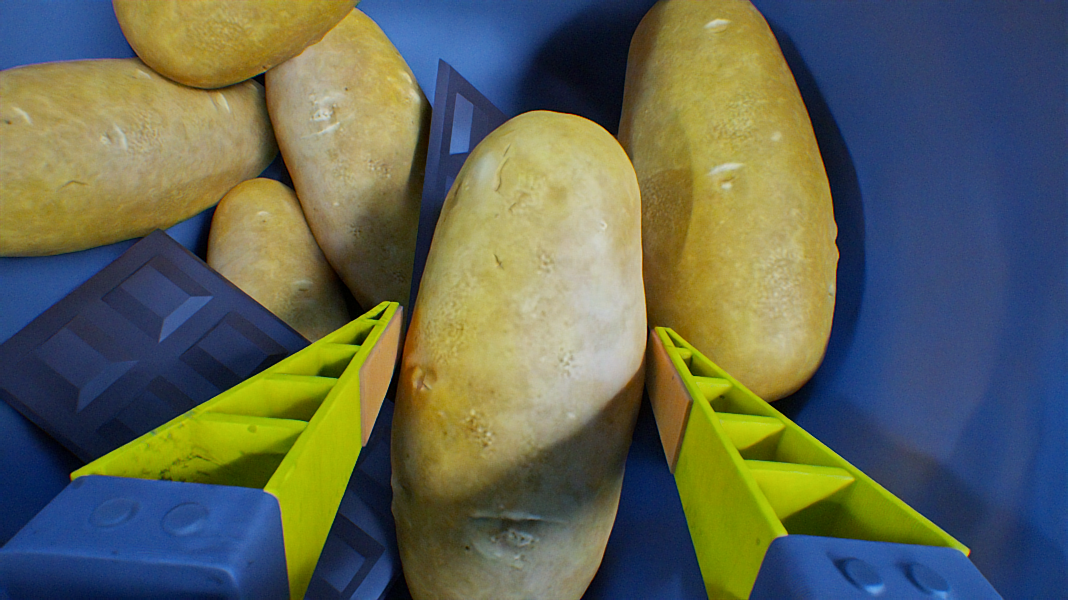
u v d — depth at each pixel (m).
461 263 0.122
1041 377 0.111
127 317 0.171
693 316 0.154
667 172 0.162
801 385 0.153
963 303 0.131
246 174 0.227
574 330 0.120
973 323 0.127
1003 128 0.129
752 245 0.145
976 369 0.123
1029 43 0.124
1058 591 0.092
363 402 0.111
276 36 0.174
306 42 0.185
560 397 0.120
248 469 0.090
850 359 0.155
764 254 0.144
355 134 0.196
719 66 0.158
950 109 0.141
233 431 0.087
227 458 0.089
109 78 0.170
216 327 0.173
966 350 0.126
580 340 0.120
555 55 0.279
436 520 0.130
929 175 0.146
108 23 0.207
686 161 0.156
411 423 0.131
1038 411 0.109
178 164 0.185
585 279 0.119
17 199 0.149
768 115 0.151
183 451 0.086
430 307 0.127
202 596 0.064
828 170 0.178
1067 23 0.118
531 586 0.130
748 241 0.145
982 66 0.134
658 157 0.165
